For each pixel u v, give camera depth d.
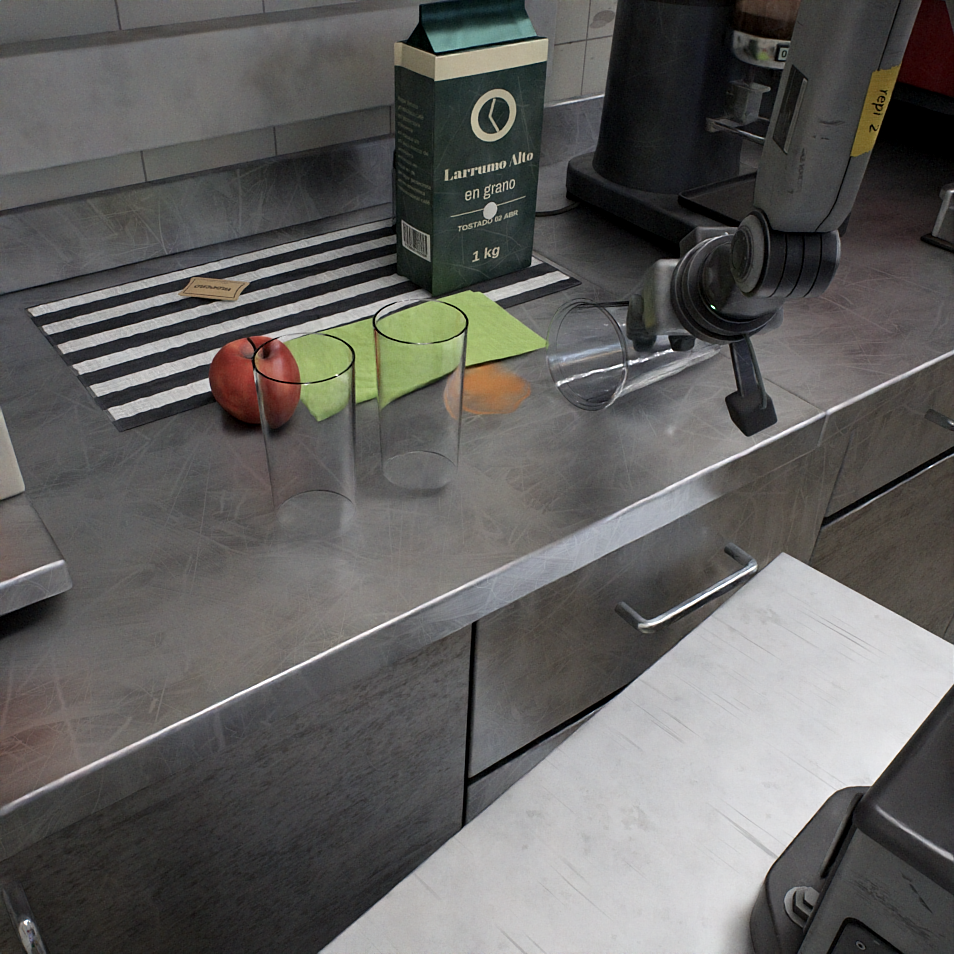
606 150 1.138
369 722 0.717
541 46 0.907
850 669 0.756
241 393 0.764
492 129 0.915
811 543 1.031
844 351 0.918
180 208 1.034
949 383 1.030
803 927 0.540
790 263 0.523
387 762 0.759
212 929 0.734
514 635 0.774
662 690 0.735
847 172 0.486
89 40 0.884
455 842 0.629
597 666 0.886
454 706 0.775
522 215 0.998
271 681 0.583
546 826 0.640
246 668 0.589
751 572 0.886
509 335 0.924
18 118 0.860
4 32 0.868
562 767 0.678
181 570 0.657
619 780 0.670
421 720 0.757
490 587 0.666
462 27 0.871
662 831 0.639
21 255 0.962
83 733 0.548
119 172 0.991
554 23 1.147
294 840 0.738
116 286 0.991
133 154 0.990
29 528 0.620
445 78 0.860
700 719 0.714
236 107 0.972
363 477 0.744
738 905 0.599
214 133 0.972
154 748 0.551
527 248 1.030
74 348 0.889
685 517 0.840
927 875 0.398
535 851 0.626
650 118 1.075
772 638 0.781
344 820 0.766
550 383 0.860
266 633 0.612
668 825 0.643
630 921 0.590
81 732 0.549
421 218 0.947
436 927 0.584
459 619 0.664
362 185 1.152
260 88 0.976
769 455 0.808
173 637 0.608
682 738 0.700
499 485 0.740
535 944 0.577
